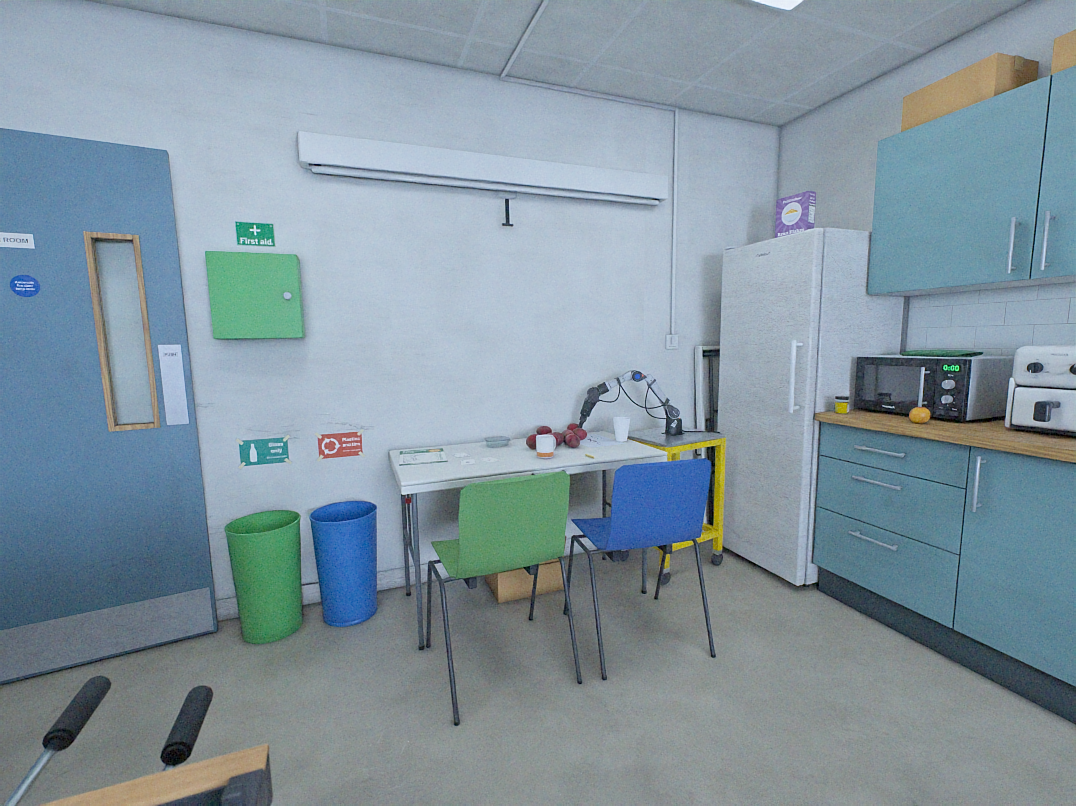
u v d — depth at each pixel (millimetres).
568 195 2590
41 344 1809
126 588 2003
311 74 2167
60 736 601
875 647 1990
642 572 2436
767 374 2499
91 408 1894
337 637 2123
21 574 1848
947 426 1895
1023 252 1792
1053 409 1674
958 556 1819
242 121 2095
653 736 1564
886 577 2073
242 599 2062
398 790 1391
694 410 3118
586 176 2581
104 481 1935
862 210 2651
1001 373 1993
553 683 1814
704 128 2915
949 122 1982
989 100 1857
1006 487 1672
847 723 1602
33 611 1875
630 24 2073
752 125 3035
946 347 2311
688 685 1791
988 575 1735
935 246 2056
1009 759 1456
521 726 1614
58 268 1809
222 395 2181
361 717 1665
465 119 2422
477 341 2567
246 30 2065
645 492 1793
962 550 1806
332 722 1645
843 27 2118
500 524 1632
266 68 2105
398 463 2159
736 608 2295
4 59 1813
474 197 2479
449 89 2379
